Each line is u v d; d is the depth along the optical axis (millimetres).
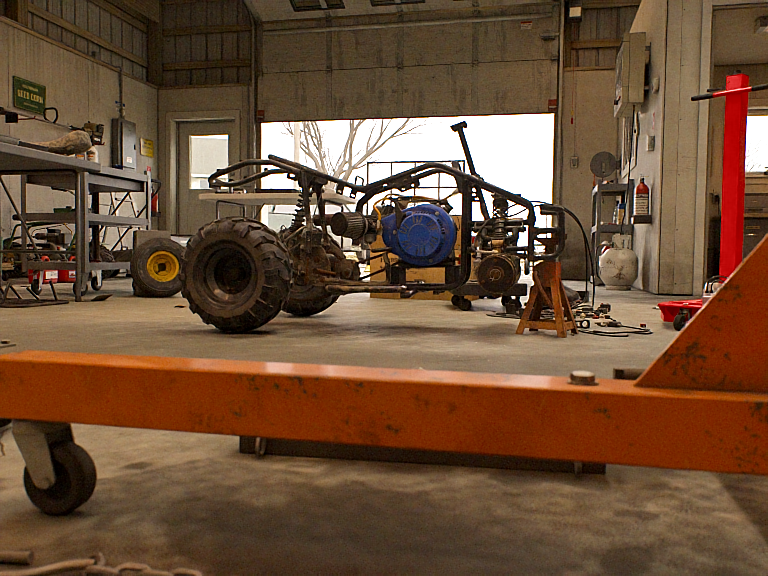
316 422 612
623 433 554
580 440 562
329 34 8630
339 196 5356
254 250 2232
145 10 8946
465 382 585
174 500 747
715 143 7801
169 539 645
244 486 795
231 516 704
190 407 639
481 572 586
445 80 8356
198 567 589
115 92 8406
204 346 1979
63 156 3441
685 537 665
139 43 9208
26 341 2038
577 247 8186
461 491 787
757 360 554
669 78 4994
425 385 588
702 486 815
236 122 9064
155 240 4062
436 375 617
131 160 8552
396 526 683
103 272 6305
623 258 5675
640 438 551
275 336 2240
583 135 8116
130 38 9005
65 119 7543
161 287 4045
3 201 6706
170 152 9305
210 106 9154
